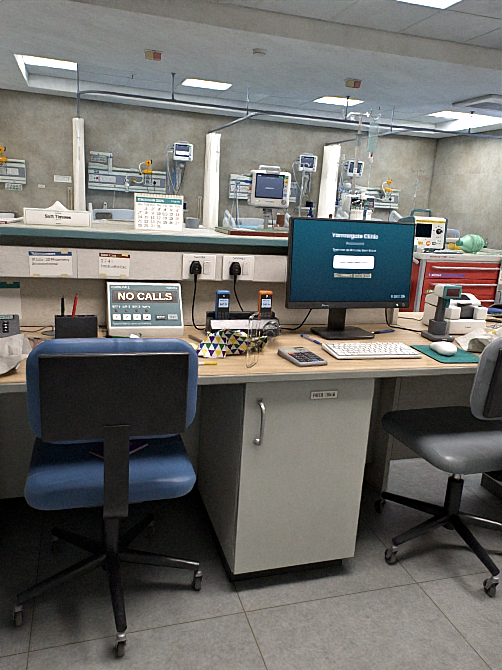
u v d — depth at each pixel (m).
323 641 1.572
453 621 1.685
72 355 1.235
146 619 1.610
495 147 8.078
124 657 1.478
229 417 1.723
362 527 2.134
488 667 1.528
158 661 1.472
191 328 1.993
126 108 7.805
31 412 1.275
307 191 8.894
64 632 1.549
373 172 9.155
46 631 1.549
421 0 3.704
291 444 1.651
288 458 1.660
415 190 8.959
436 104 6.406
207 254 1.940
